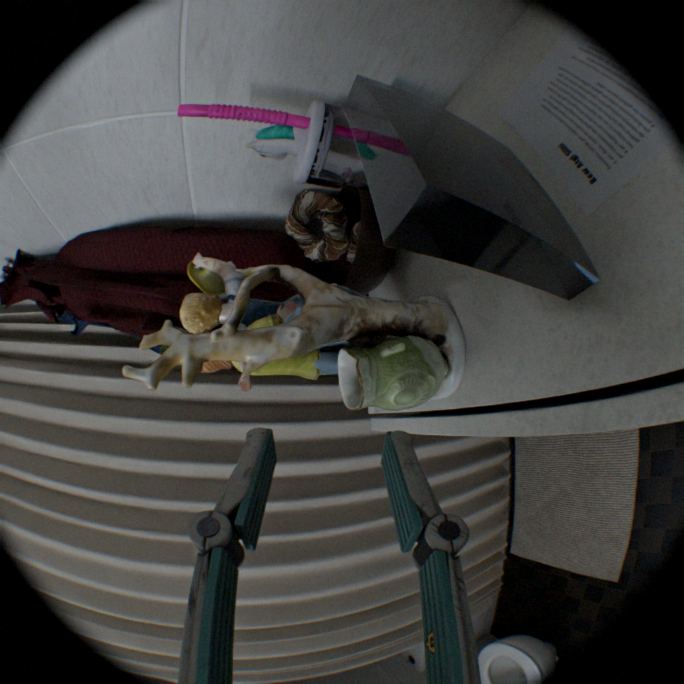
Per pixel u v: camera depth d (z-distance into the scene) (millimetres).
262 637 453
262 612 509
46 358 498
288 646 473
